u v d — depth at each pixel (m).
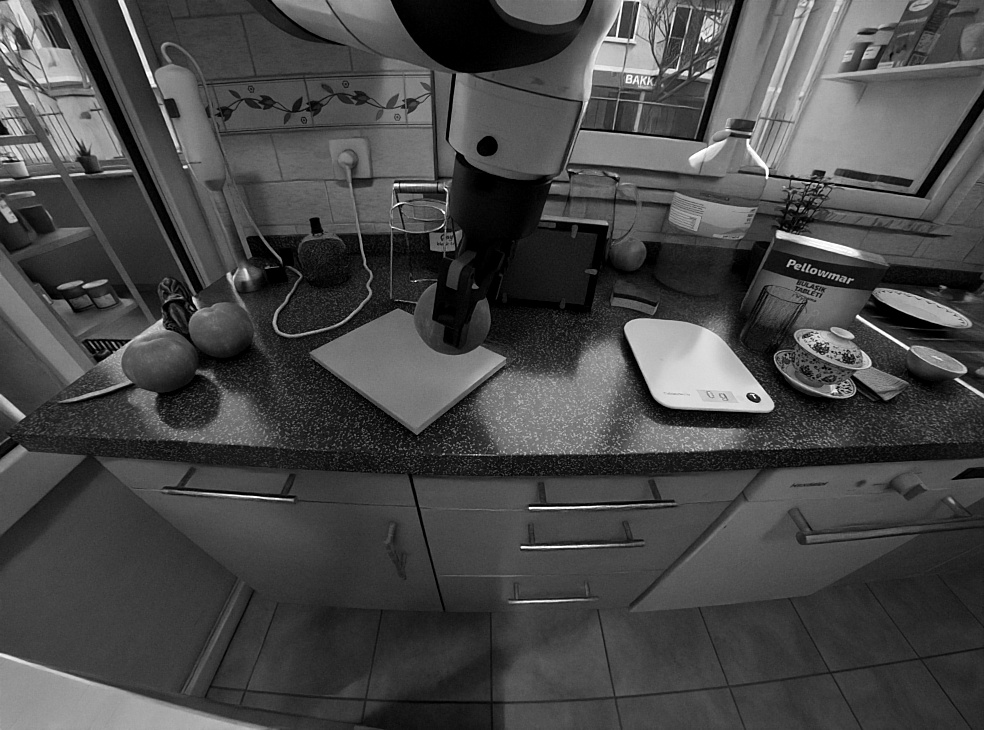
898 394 0.450
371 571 0.677
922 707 0.742
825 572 0.762
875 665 0.825
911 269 0.838
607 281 0.726
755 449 0.366
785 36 0.577
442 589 0.745
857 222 0.761
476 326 0.340
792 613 0.947
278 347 0.499
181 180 0.679
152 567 0.658
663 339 0.514
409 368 0.451
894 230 0.786
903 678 0.795
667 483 0.473
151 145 0.599
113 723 0.150
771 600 0.980
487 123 0.190
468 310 0.292
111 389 0.401
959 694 0.756
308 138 0.670
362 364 0.455
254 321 0.558
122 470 0.455
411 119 0.657
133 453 0.362
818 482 0.463
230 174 0.565
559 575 0.695
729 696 0.793
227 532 0.577
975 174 0.701
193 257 0.747
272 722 0.385
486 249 0.261
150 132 0.594
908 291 0.804
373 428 0.380
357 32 0.126
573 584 0.736
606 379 0.461
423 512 0.511
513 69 0.165
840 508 0.533
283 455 0.358
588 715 0.772
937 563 0.834
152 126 0.596
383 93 0.625
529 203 0.236
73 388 0.407
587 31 0.158
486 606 0.835
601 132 0.683
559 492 0.478
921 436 0.382
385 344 0.494
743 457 0.373
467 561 0.636
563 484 0.465
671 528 0.568
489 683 0.826
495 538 0.570
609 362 0.492
